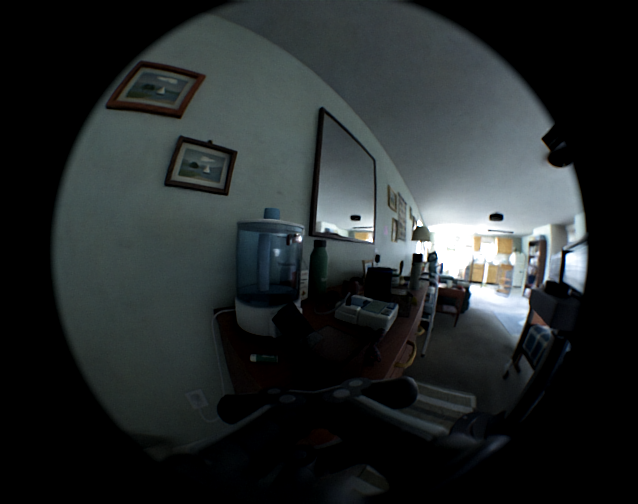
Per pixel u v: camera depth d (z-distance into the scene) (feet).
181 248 1.096
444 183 5.939
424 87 1.723
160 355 0.853
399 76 1.671
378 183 4.186
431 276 8.072
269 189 1.737
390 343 0.974
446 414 1.520
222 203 1.353
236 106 1.195
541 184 2.019
